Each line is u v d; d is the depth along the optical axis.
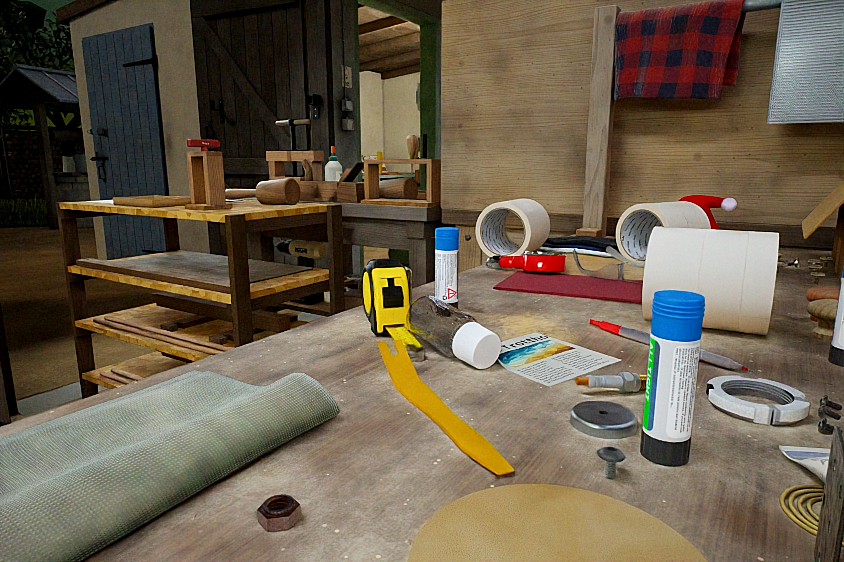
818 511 0.270
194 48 3.956
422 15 4.295
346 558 0.238
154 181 4.706
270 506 0.266
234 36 3.781
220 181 1.497
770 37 1.076
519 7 1.323
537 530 0.254
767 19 1.074
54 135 8.318
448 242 0.595
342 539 0.250
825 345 0.513
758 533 0.254
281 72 3.666
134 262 1.824
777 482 0.294
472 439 0.333
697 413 0.375
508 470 0.299
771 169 1.112
